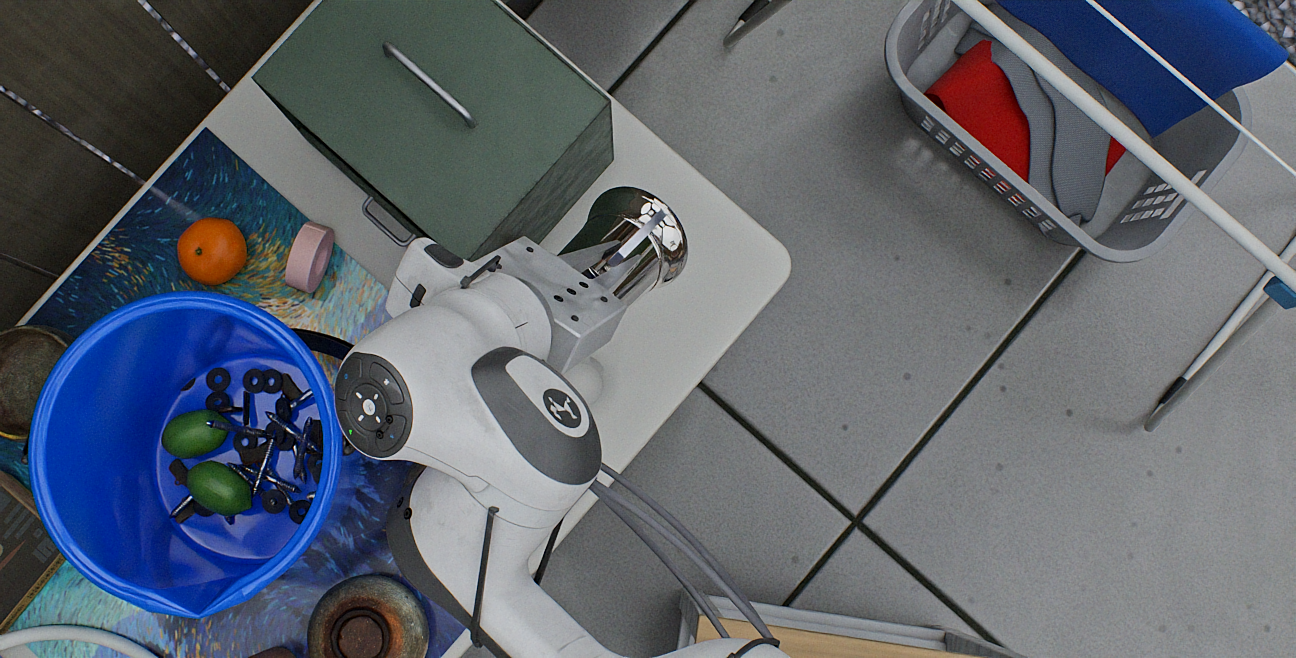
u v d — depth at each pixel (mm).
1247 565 2265
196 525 1549
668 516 1100
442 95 1338
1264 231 2330
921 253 2325
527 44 1376
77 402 1353
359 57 1374
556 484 1000
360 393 992
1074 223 2305
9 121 1392
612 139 1513
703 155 2344
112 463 1450
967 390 2301
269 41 1751
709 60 2363
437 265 1113
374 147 1364
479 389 1003
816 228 2329
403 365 980
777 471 2282
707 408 2294
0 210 1500
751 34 2368
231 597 1285
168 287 1587
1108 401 2296
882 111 2353
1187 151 2246
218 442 1527
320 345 1507
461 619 1055
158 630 1543
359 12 1380
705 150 2345
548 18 2371
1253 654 2248
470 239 1353
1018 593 2260
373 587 1490
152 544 1448
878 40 2367
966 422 2292
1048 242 2327
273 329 1314
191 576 1398
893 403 2295
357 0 1381
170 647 1541
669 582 2262
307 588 1548
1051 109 2330
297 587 1548
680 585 2261
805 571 2264
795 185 2338
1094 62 1682
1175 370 2302
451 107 1339
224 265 1547
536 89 1371
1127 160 2339
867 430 2290
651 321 1586
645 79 2359
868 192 2337
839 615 2136
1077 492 2279
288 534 1548
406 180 1360
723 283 1591
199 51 1618
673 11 2372
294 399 1547
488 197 1358
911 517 2274
